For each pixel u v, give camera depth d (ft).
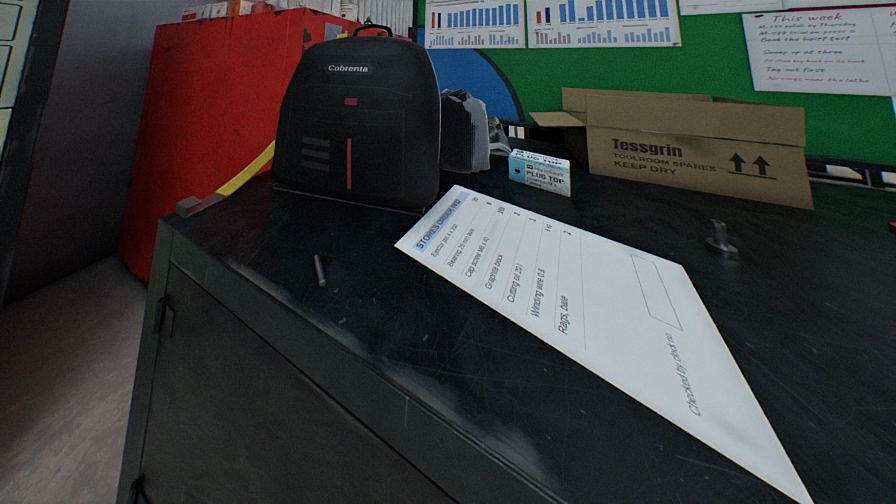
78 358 2.357
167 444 0.929
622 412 0.545
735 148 1.515
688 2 2.447
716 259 0.992
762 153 1.469
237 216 1.198
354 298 0.794
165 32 3.727
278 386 0.736
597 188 1.556
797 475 0.465
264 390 0.758
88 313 2.772
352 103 1.310
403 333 0.694
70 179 3.272
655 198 1.451
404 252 0.993
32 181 3.009
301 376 0.705
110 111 3.618
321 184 1.312
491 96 3.164
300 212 1.240
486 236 1.096
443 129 1.798
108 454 1.792
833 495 0.444
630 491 0.443
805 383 0.603
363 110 1.289
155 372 1.024
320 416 0.662
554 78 2.878
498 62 3.181
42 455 1.780
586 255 0.998
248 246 1.006
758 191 1.455
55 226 3.155
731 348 0.675
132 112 3.832
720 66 2.293
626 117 1.727
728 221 1.245
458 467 0.506
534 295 0.818
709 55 2.335
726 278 0.903
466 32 3.419
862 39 1.960
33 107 1.732
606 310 0.773
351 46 1.509
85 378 2.212
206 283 0.949
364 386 0.617
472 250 1.011
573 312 0.764
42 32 1.773
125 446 1.047
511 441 0.499
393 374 0.602
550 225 1.182
